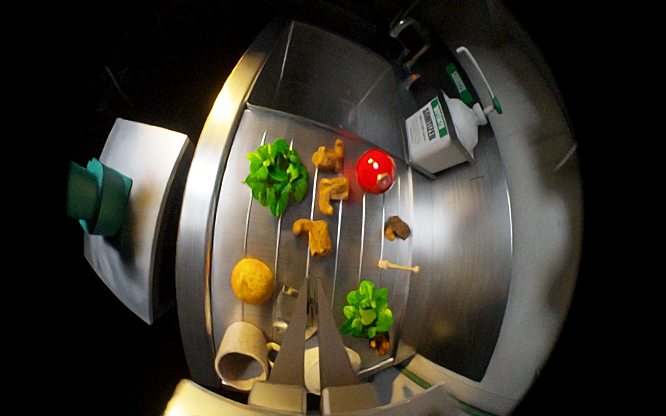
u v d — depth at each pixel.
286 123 0.302
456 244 0.334
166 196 0.187
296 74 0.598
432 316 0.350
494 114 0.216
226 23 0.847
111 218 0.090
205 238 0.212
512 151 0.182
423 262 0.389
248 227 0.254
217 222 0.234
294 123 0.309
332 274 0.300
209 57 0.973
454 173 0.359
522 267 0.142
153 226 0.162
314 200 0.303
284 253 0.272
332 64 0.539
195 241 0.203
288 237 0.279
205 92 0.965
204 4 0.597
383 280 0.344
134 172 0.144
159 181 0.174
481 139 0.262
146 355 0.407
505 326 0.139
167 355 0.549
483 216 0.262
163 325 0.618
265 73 0.323
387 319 0.278
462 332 0.240
